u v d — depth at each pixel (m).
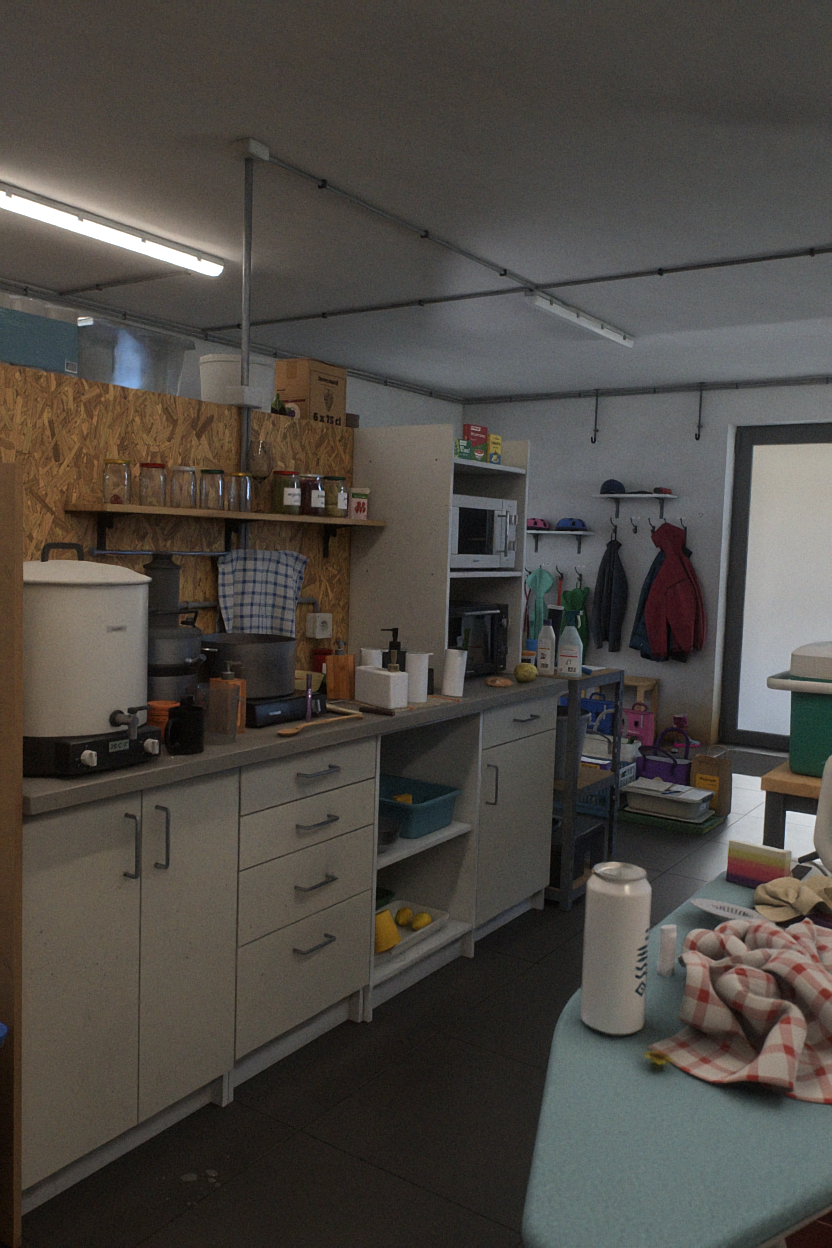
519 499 3.846
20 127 3.008
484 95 2.693
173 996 2.273
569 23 2.309
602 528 7.661
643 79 2.572
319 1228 2.041
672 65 2.493
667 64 2.488
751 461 7.201
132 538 2.817
